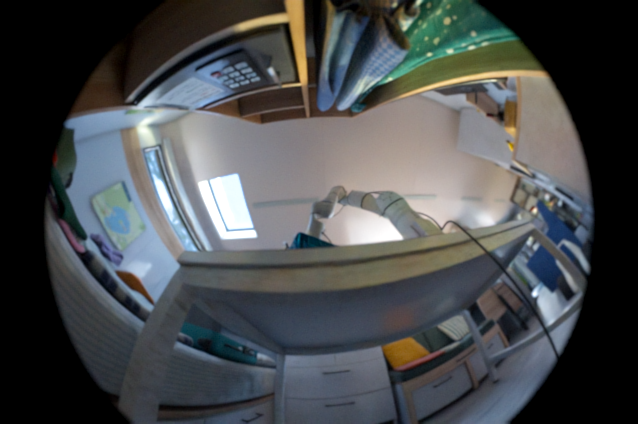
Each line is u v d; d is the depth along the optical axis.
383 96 0.396
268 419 0.320
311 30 0.289
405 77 0.243
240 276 0.195
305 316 0.331
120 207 0.489
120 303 0.098
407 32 0.098
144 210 0.786
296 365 0.739
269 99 0.493
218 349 0.380
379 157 1.417
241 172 1.425
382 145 1.339
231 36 0.060
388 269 0.196
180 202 1.327
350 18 0.066
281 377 0.497
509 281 0.790
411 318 0.482
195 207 1.555
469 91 0.356
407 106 1.063
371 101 0.502
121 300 0.100
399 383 0.508
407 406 0.320
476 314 1.001
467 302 0.629
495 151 0.633
